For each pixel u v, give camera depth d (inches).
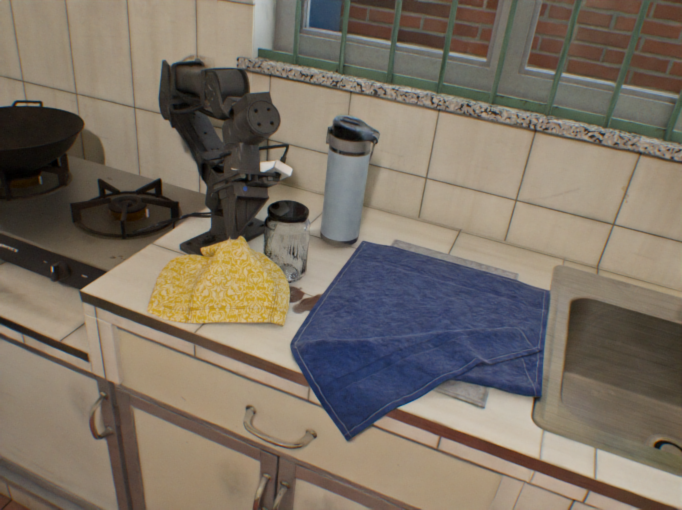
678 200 42.49
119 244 45.58
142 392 40.38
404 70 50.44
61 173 52.87
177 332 35.02
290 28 52.75
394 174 50.60
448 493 33.05
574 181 44.88
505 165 46.44
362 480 35.44
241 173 36.28
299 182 54.78
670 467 28.76
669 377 42.70
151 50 54.61
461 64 48.34
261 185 37.75
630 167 42.80
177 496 45.45
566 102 46.46
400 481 34.15
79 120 54.55
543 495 31.54
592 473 28.19
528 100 44.59
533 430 30.37
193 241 43.14
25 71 62.09
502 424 30.54
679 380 42.49
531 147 45.01
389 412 31.14
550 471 28.68
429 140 47.99
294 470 37.63
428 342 34.80
